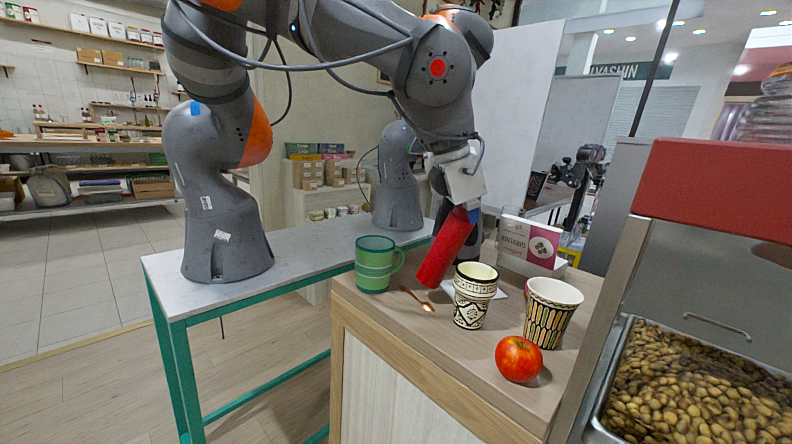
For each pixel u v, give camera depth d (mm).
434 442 570
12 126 4487
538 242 746
